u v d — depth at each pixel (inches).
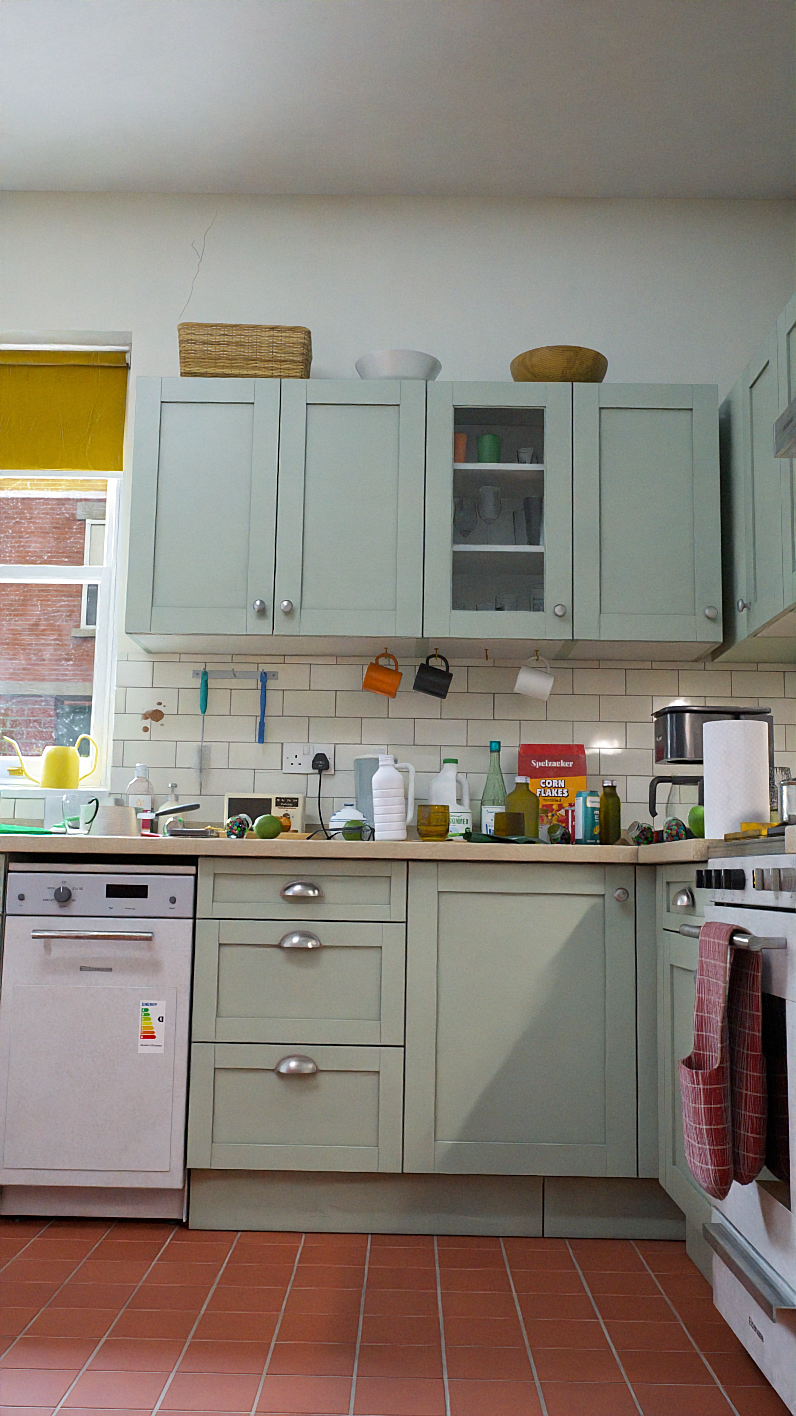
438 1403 80.10
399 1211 117.70
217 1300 98.63
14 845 118.81
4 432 156.23
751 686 145.60
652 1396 81.78
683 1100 79.80
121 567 148.63
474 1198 117.79
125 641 147.42
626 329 151.97
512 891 119.29
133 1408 78.54
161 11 122.42
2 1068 117.57
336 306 152.77
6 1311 95.32
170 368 151.92
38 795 144.28
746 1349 81.87
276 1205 117.90
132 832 127.03
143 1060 117.43
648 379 151.09
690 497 136.40
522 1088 117.12
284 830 129.39
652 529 135.96
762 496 126.80
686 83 132.00
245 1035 117.74
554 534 135.68
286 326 140.77
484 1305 98.60
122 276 153.59
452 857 118.21
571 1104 116.87
